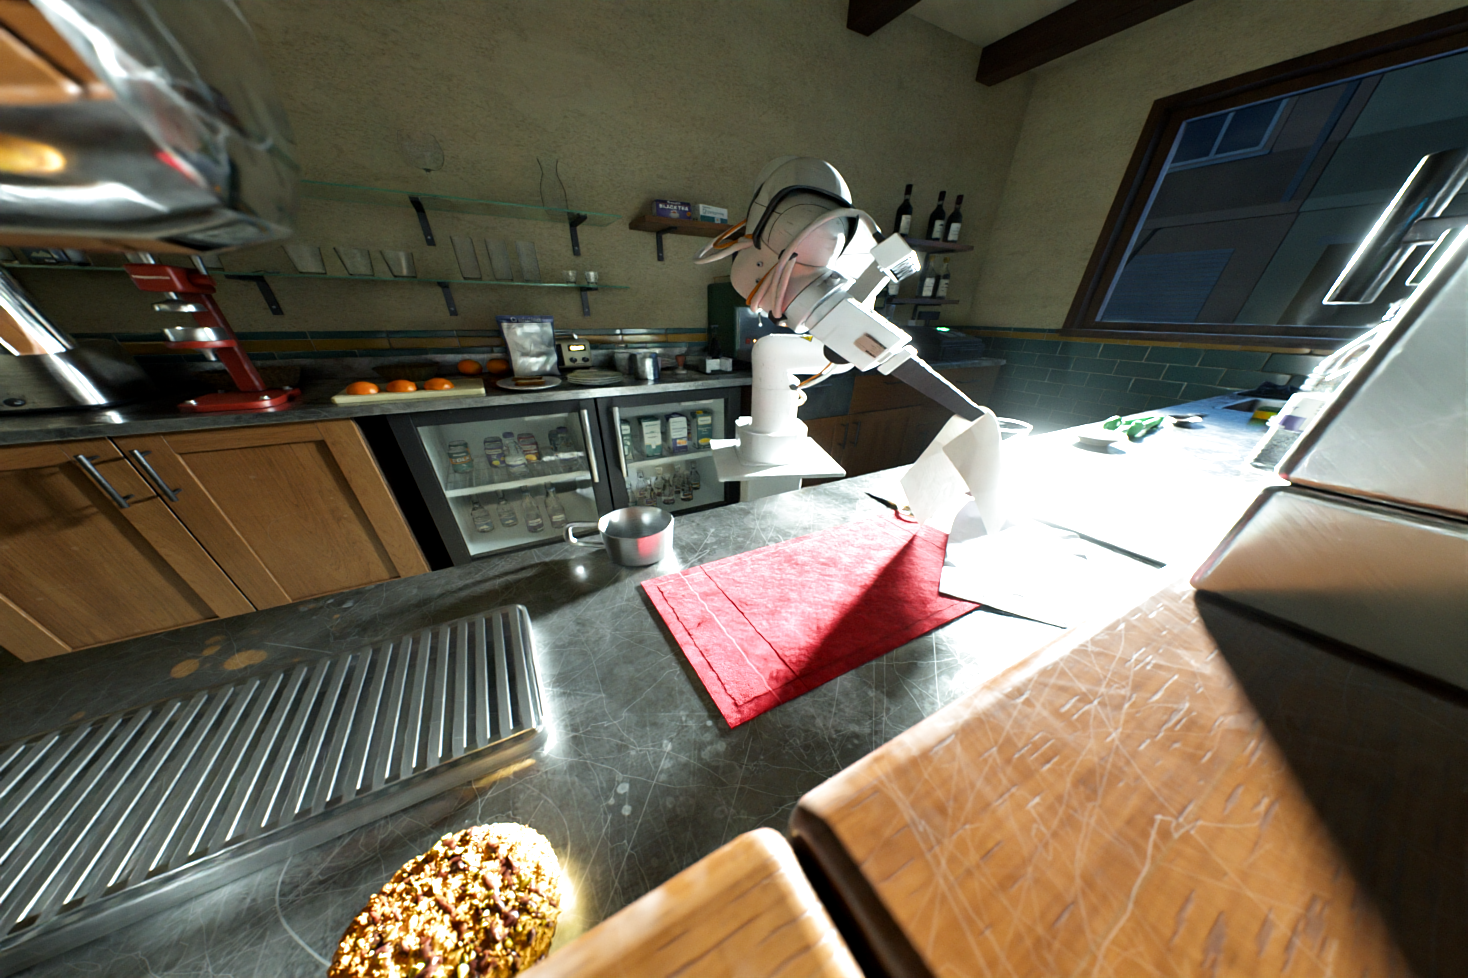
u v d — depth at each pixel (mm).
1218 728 105
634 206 1635
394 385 1158
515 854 174
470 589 379
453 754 220
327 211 1266
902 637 327
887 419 2118
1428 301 104
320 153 1208
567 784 225
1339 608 128
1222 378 1931
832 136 1866
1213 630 138
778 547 449
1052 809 87
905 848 81
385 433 1355
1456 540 108
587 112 1440
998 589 383
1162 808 88
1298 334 1772
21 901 164
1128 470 676
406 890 163
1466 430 104
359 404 1081
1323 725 106
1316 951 68
